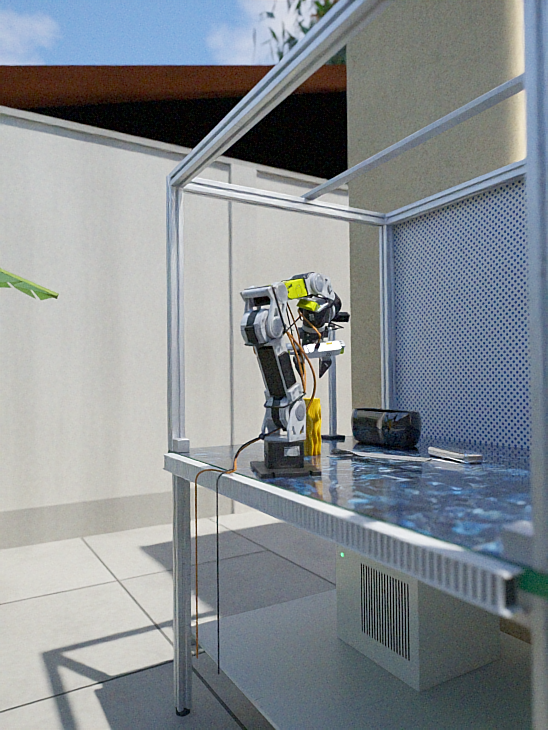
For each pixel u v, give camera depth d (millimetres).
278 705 1184
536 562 557
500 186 1575
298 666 1344
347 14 831
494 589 569
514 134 1689
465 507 829
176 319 1551
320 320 1278
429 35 1989
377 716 1141
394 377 1955
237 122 1167
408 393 1908
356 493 939
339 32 867
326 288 1271
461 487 981
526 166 567
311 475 1120
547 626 563
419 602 1232
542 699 561
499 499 881
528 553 567
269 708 1173
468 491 946
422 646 1233
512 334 1547
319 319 1275
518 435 1530
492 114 1758
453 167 1894
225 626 1566
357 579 1417
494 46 1752
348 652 1410
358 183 2334
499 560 595
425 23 2006
